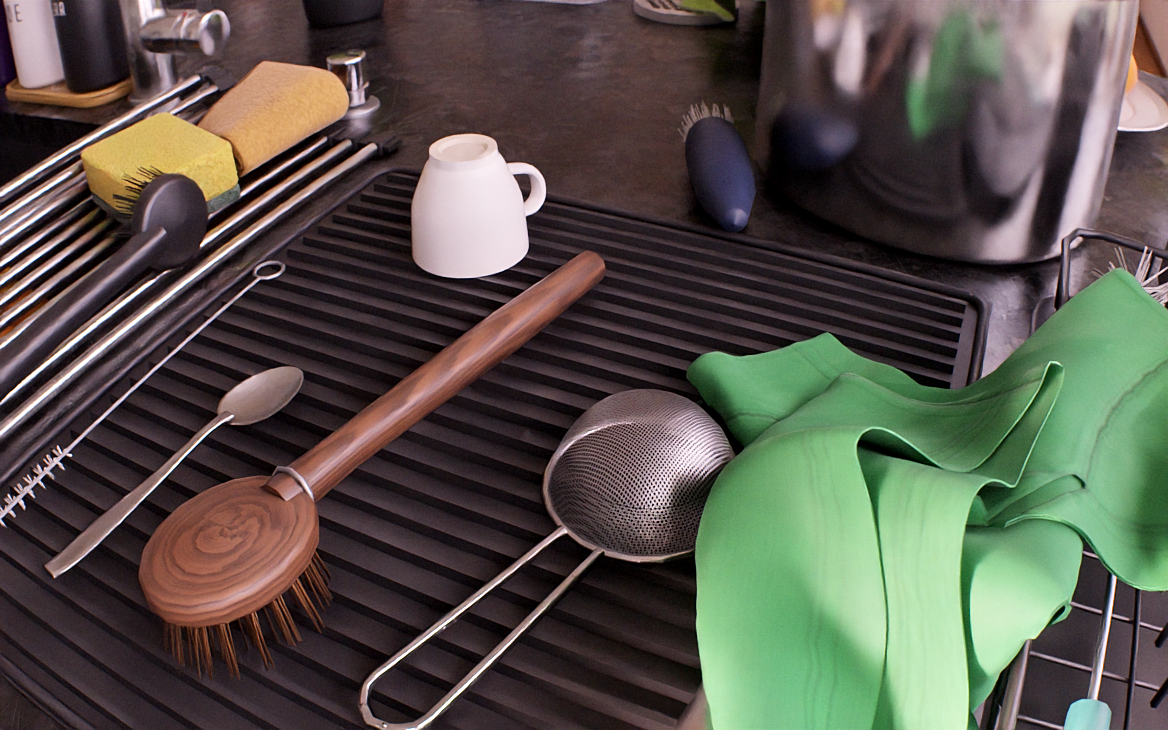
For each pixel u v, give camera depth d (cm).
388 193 54.4
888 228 48.4
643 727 27.1
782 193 53.6
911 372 40.1
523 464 35.7
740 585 25.4
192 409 38.7
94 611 29.4
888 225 48.3
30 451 36.0
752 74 71.2
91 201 54.8
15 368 37.5
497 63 73.1
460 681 27.4
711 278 46.7
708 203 49.4
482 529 33.7
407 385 34.5
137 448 36.9
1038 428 26.8
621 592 30.8
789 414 36.3
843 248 49.7
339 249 49.0
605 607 30.9
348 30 82.6
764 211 52.9
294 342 42.0
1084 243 51.1
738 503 27.9
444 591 31.4
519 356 41.8
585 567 31.1
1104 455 26.9
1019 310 45.2
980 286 46.9
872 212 48.5
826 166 49.3
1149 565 24.3
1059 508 23.6
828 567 25.7
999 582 21.5
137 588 30.9
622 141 60.4
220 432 37.8
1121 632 28.7
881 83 44.5
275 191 54.2
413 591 30.9
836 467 25.4
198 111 63.4
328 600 30.9
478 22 82.7
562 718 26.9
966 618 22.0
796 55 48.4
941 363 40.6
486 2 88.3
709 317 43.3
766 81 52.9
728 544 26.9
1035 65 41.0
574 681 28.5
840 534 25.7
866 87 45.2
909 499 23.9
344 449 31.3
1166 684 23.9
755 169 57.3
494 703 27.5
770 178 54.5
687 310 43.8
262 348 42.4
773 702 22.2
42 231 51.7
